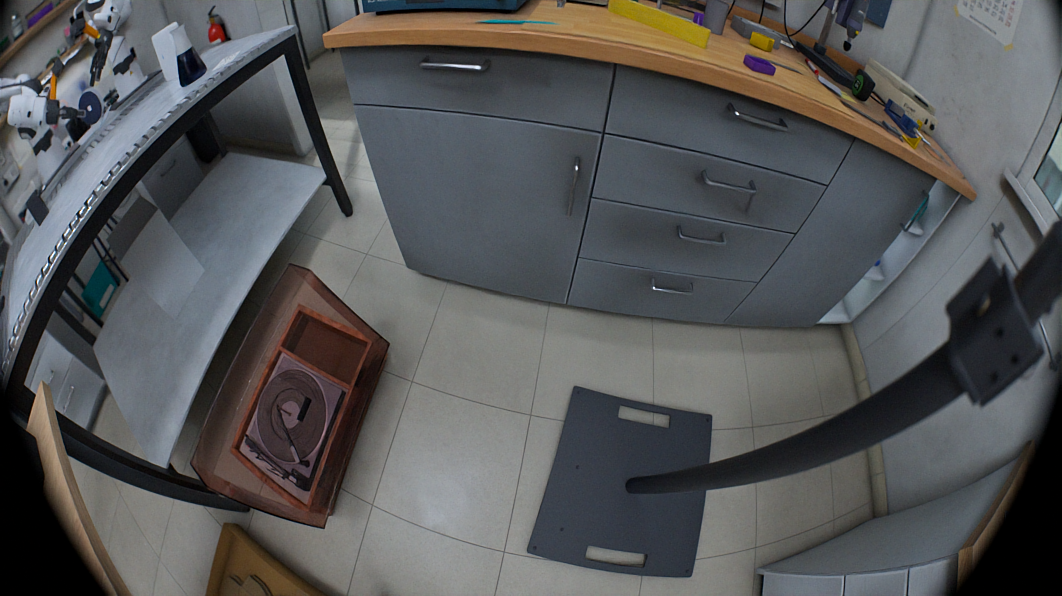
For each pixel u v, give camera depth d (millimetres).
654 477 540
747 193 612
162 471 267
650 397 873
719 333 1018
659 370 936
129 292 605
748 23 649
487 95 600
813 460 179
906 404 97
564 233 805
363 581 423
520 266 933
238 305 735
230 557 300
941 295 429
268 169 1213
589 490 669
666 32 533
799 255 690
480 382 905
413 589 440
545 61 535
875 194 503
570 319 1075
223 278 787
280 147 1661
